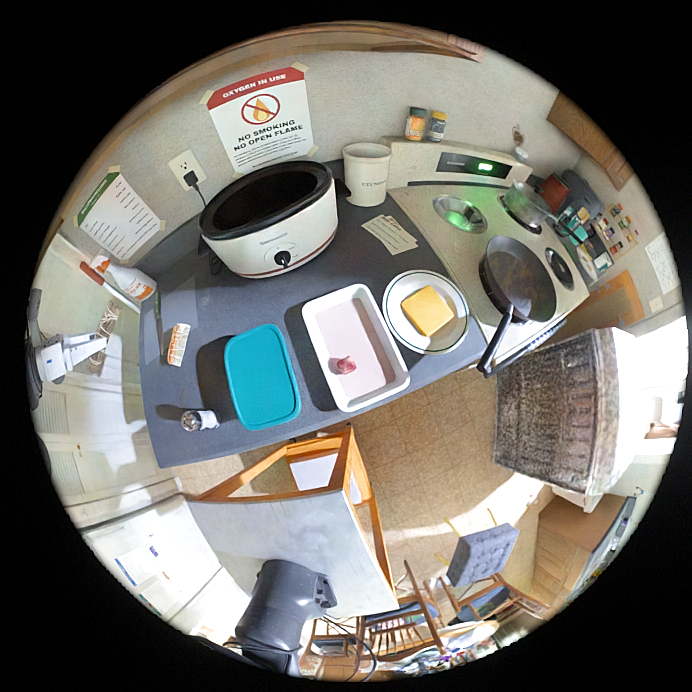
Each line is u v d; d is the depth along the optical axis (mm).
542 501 1013
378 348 388
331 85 170
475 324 405
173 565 403
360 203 469
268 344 332
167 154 157
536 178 500
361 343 390
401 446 1195
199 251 318
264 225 275
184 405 362
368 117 286
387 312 389
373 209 477
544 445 690
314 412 366
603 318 615
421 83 167
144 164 131
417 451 1186
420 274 410
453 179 497
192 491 1064
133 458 735
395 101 237
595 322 691
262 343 333
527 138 284
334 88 180
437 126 290
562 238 509
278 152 326
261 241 300
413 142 343
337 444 995
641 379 568
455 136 358
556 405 665
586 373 493
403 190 503
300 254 381
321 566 262
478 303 417
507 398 1082
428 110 263
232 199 325
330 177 291
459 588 822
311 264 434
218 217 317
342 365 359
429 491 1119
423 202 491
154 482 819
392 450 1190
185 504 985
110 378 683
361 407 347
